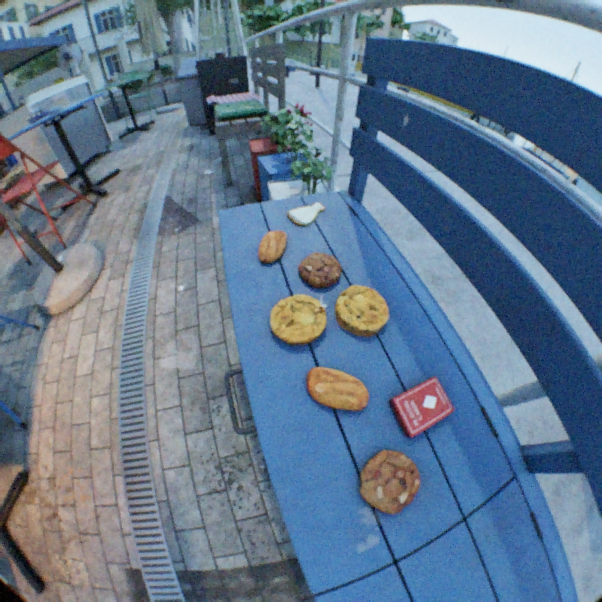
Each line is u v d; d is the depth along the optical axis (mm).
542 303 221
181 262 1043
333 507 244
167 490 506
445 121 281
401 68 310
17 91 3107
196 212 1284
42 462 446
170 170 1635
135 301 893
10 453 413
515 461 264
